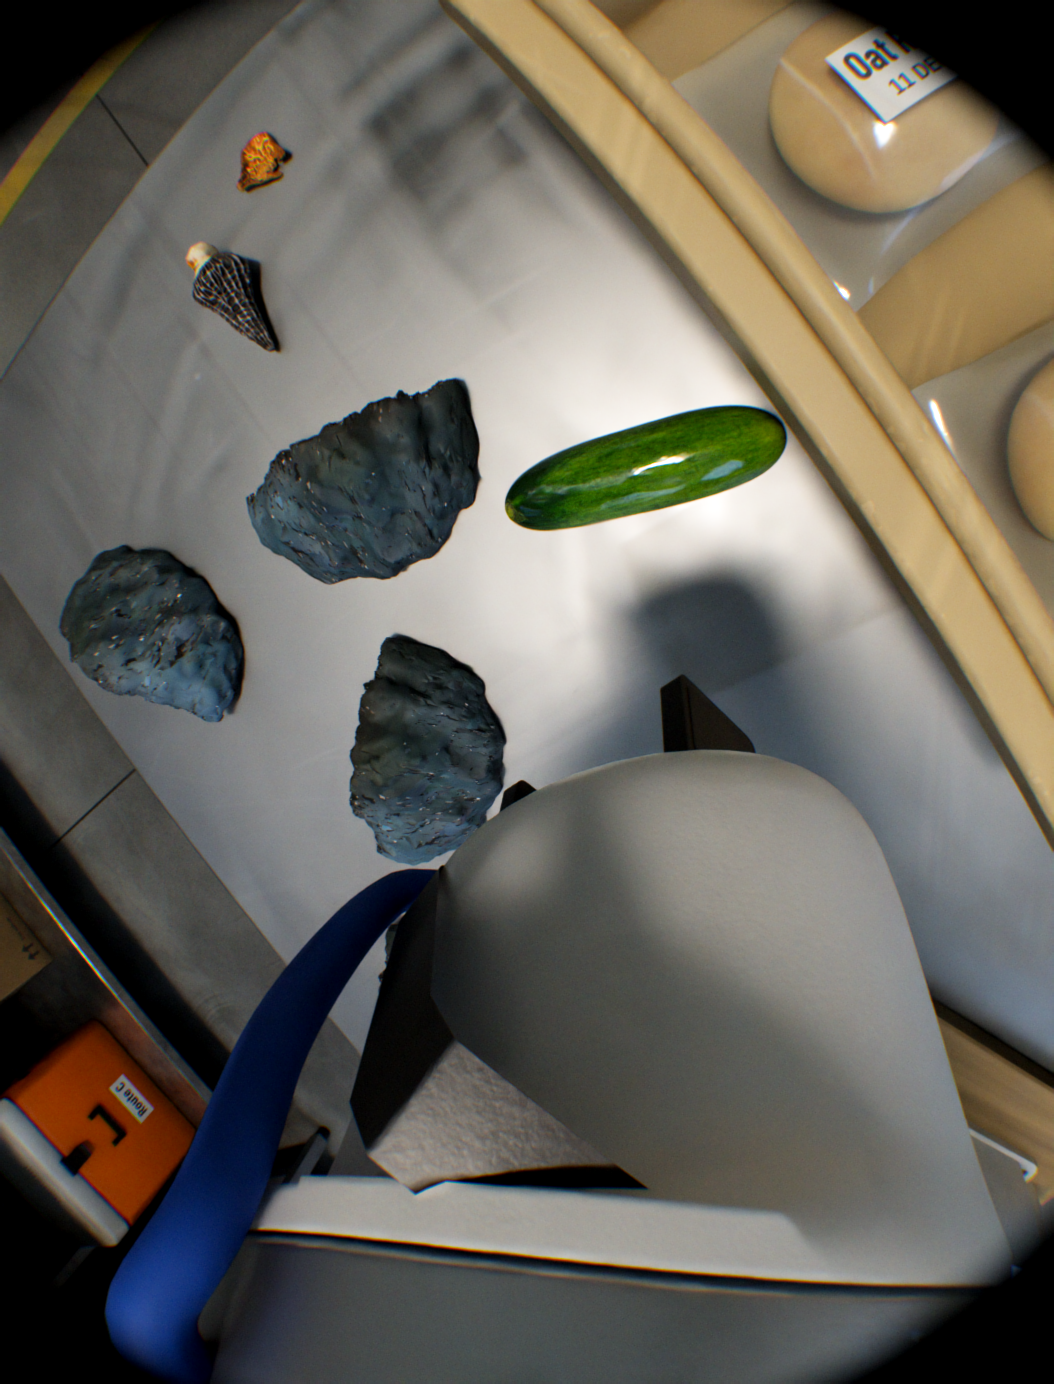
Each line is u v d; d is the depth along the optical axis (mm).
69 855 1720
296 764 334
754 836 65
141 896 1681
